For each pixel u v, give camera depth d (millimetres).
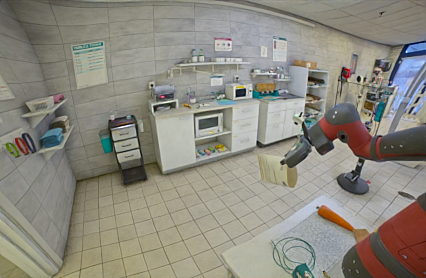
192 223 1883
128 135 2186
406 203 1828
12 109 1175
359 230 734
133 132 2203
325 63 4076
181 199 2223
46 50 1698
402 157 355
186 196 2272
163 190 2372
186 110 2450
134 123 2140
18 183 1076
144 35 2199
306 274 466
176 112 2382
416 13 2763
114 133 2093
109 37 1995
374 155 429
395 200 1878
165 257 1491
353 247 341
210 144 3280
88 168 2502
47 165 1554
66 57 1828
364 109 5824
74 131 2221
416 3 2388
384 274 255
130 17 2007
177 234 1746
